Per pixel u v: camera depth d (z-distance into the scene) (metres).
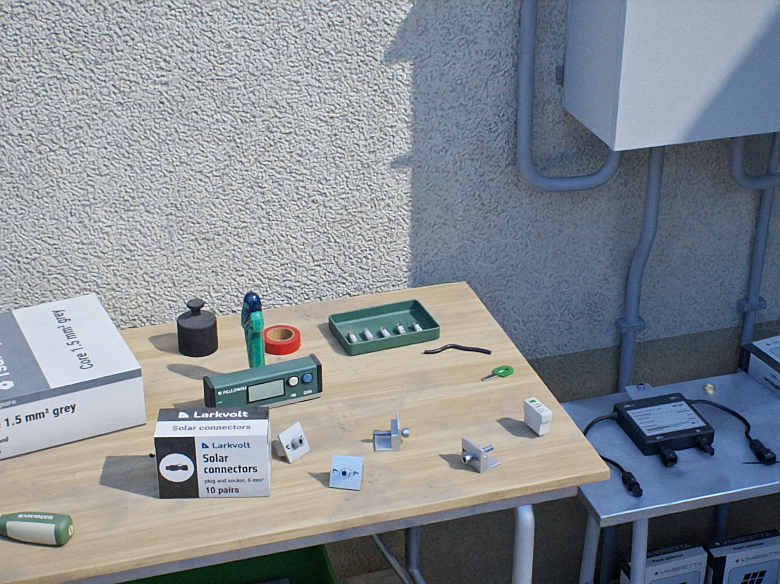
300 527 1.718
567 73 2.204
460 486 1.792
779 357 2.480
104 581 1.703
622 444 2.317
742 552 2.537
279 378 1.931
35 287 2.119
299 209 2.193
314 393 1.968
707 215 2.435
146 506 1.753
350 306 2.217
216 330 2.082
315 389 1.965
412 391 1.993
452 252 2.313
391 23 2.097
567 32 2.183
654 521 2.736
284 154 2.142
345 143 2.164
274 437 1.889
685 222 2.428
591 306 2.450
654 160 2.279
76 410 1.856
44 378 1.846
